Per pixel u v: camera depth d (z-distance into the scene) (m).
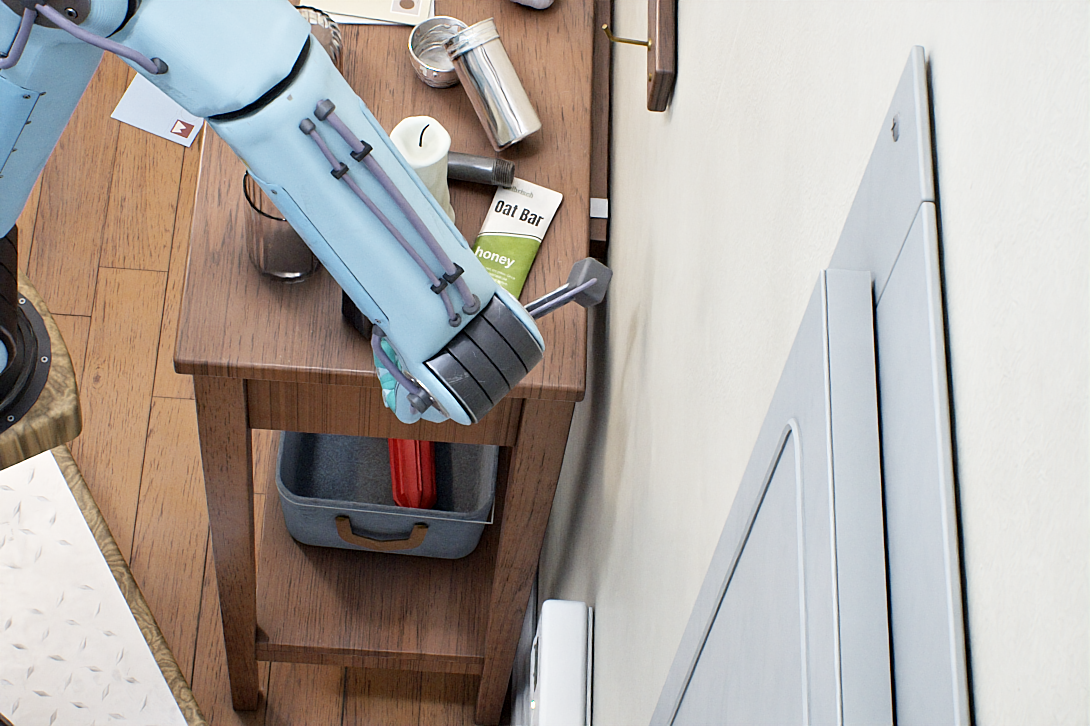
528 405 1.758
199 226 1.750
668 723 1.037
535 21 1.877
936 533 0.638
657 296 1.440
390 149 1.320
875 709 0.669
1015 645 0.574
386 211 1.314
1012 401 0.592
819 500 0.717
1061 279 0.556
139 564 2.467
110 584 2.269
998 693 0.586
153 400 2.568
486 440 1.847
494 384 1.406
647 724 1.335
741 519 0.874
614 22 1.914
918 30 0.737
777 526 0.792
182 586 2.459
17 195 1.396
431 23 1.833
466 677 2.436
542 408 1.761
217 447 1.839
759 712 0.802
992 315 0.619
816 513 0.721
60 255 2.651
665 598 1.292
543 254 1.765
